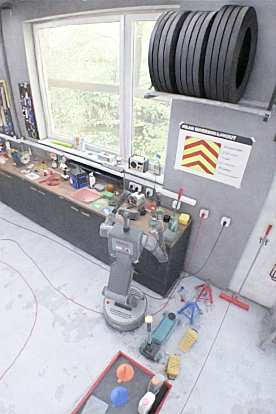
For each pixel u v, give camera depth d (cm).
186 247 307.7
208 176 242.3
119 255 211.5
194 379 220.9
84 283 311.8
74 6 231.8
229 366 231.0
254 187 220.7
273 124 185.2
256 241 254.0
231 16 118.6
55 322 264.9
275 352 241.6
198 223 279.4
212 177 240.3
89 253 350.9
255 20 132.9
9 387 203.7
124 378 151.6
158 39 142.7
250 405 199.1
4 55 329.6
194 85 149.3
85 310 279.9
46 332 254.3
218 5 161.8
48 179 339.8
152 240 198.8
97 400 140.0
